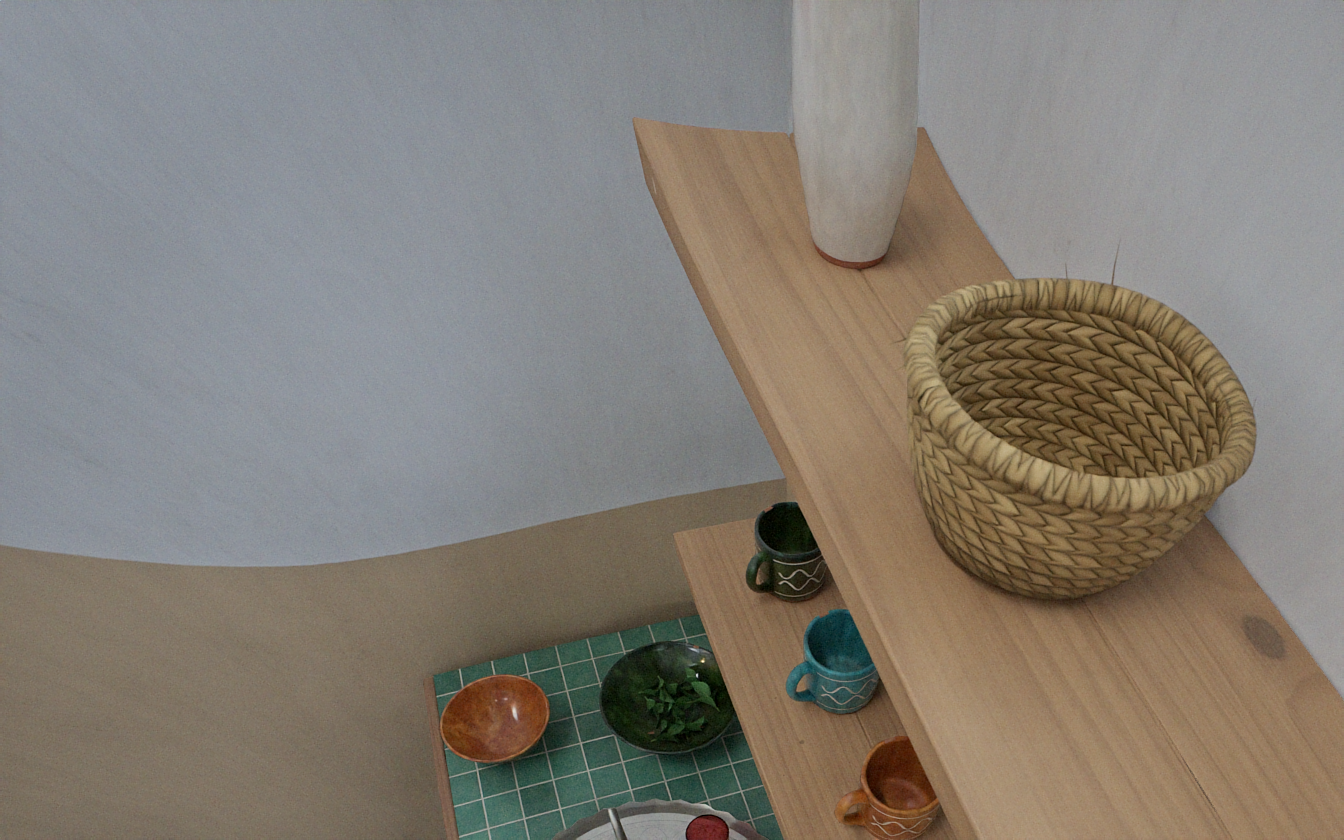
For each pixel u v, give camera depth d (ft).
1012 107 1.419
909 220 1.532
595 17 2.143
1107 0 1.228
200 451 2.596
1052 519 0.875
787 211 1.483
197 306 2.356
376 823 4.562
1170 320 0.992
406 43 2.114
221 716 3.457
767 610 2.275
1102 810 0.939
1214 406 0.970
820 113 1.248
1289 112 1.002
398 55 2.121
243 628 3.110
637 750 3.575
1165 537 0.931
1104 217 1.253
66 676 3.181
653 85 2.220
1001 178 1.471
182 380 2.465
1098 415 1.124
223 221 2.255
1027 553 0.936
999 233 1.509
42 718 3.328
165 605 2.980
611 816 2.944
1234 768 0.995
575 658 3.762
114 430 2.552
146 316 2.372
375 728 3.857
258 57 2.116
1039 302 1.009
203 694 3.336
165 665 3.188
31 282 2.344
